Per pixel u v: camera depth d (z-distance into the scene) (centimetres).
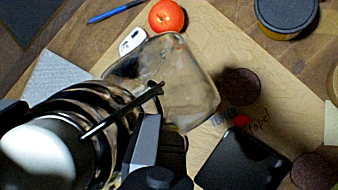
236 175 49.3
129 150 6.9
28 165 7.1
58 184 7.0
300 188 50.3
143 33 58.4
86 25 63.4
